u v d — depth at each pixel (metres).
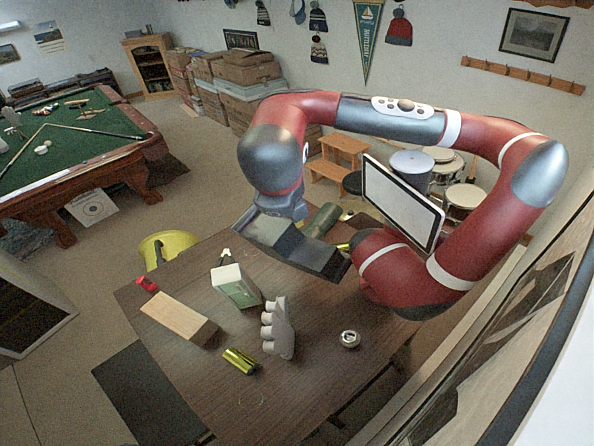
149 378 0.733
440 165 1.837
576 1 1.101
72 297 1.510
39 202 1.365
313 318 0.839
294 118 0.445
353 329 0.818
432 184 1.858
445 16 1.552
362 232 0.707
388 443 0.510
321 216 1.103
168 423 0.629
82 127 2.025
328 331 0.807
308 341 0.776
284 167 0.409
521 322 0.421
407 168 0.535
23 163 1.572
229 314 0.823
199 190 2.501
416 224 0.598
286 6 2.221
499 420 0.184
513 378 0.251
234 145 3.154
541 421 0.174
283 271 0.974
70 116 2.213
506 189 0.441
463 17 1.496
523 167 0.427
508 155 0.457
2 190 1.327
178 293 0.861
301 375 0.692
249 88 2.527
